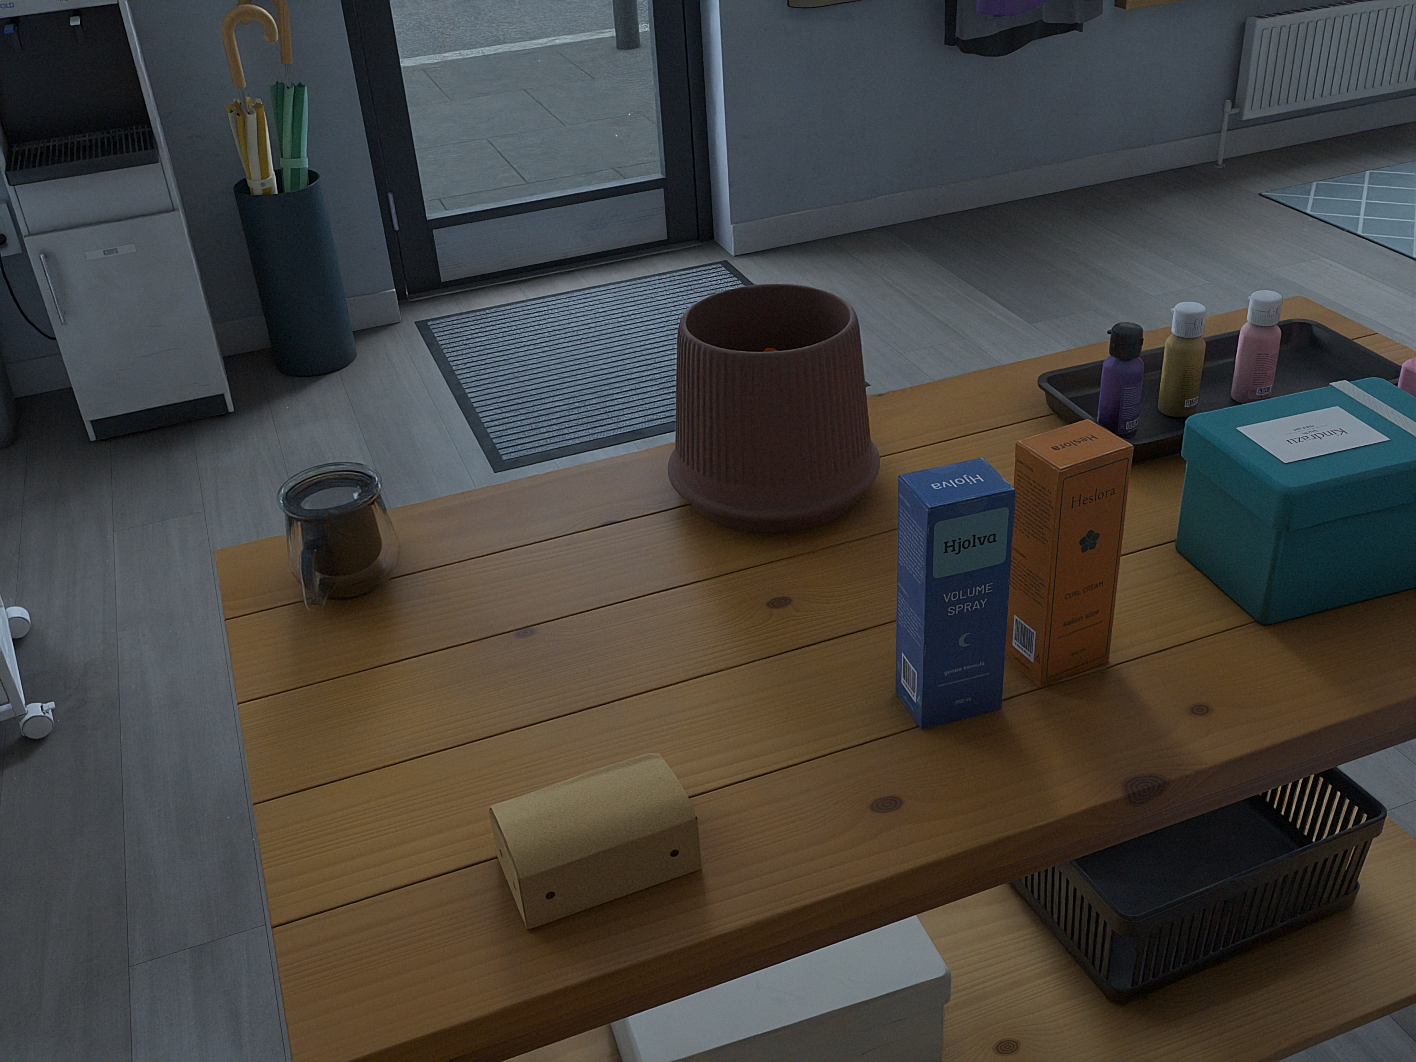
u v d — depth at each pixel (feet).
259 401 10.959
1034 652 3.440
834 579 3.915
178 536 9.270
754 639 3.698
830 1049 4.235
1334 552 3.554
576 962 2.810
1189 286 11.805
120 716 7.664
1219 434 3.639
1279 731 3.271
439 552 4.159
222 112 10.863
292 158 10.802
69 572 8.966
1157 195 13.748
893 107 12.938
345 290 11.882
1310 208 13.144
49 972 6.145
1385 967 4.794
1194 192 13.759
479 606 3.905
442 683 3.616
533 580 4.001
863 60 12.607
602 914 2.914
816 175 12.982
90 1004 5.981
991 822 3.075
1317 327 4.900
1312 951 4.870
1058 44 13.254
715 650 3.667
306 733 3.475
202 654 8.114
